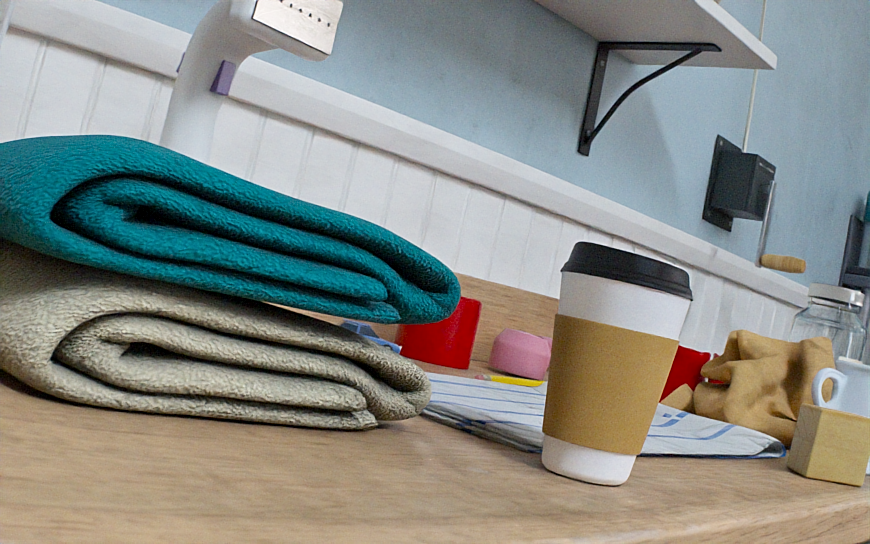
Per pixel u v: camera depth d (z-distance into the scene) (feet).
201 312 1.240
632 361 1.413
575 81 4.306
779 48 5.746
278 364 1.335
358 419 1.448
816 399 2.484
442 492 1.150
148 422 1.132
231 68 2.419
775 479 1.945
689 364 3.710
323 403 1.367
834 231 6.743
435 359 3.231
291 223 1.341
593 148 4.461
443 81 3.738
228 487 0.922
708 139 5.205
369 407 1.513
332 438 1.354
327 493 1.005
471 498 1.151
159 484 0.861
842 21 6.497
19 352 1.061
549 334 4.295
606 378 1.417
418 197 3.730
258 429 1.282
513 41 3.986
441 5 3.675
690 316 5.307
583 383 1.431
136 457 0.940
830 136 6.492
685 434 2.407
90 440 0.954
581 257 1.469
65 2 2.562
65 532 0.646
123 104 2.820
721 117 5.285
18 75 2.561
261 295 1.265
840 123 6.614
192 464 0.978
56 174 1.076
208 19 2.369
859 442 2.063
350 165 3.478
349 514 0.935
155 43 2.796
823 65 6.287
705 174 5.225
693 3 3.526
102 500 0.756
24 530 0.621
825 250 6.653
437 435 1.621
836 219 6.745
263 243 1.289
